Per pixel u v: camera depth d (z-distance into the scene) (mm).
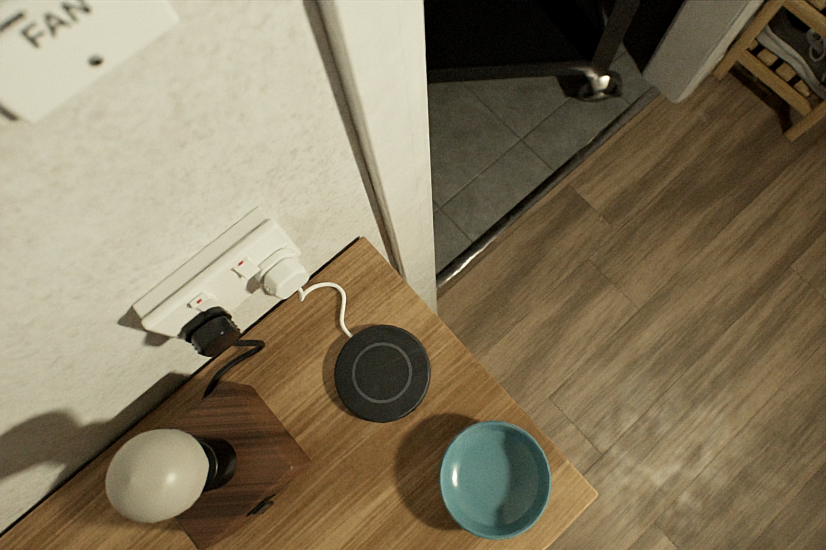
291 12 282
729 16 1208
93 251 313
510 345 1357
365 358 547
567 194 1457
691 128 1504
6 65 194
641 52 1565
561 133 1503
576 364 1344
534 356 1350
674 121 1509
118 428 530
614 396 1324
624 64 1556
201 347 407
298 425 540
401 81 377
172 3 231
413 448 533
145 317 381
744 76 1543
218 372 547
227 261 388
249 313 543
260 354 557
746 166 1474
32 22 189
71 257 304
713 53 1316
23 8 164
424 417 541
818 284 1391
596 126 1507
